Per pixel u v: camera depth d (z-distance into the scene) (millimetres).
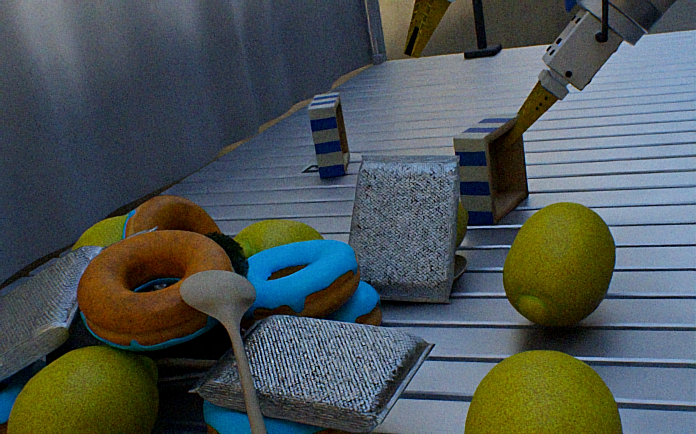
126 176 1136
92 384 525
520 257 620
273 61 1488
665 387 547
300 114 1501
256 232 706
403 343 539
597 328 640
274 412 513
